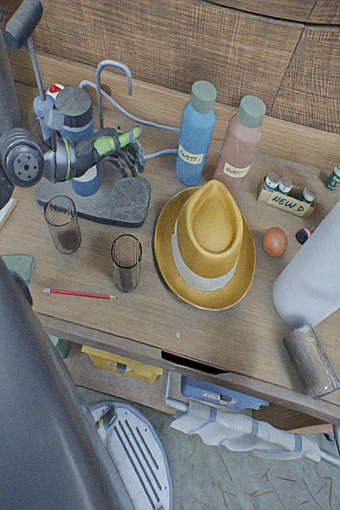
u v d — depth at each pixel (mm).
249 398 981
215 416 606
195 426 680
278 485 1259
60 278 623
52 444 117
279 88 761
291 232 750
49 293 605
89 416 204
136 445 1043
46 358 139
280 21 664
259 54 715
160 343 582
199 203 631
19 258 618
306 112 788
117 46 777
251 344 603
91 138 521
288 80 742
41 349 139
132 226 689
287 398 562
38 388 126
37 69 527
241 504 1213
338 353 615
